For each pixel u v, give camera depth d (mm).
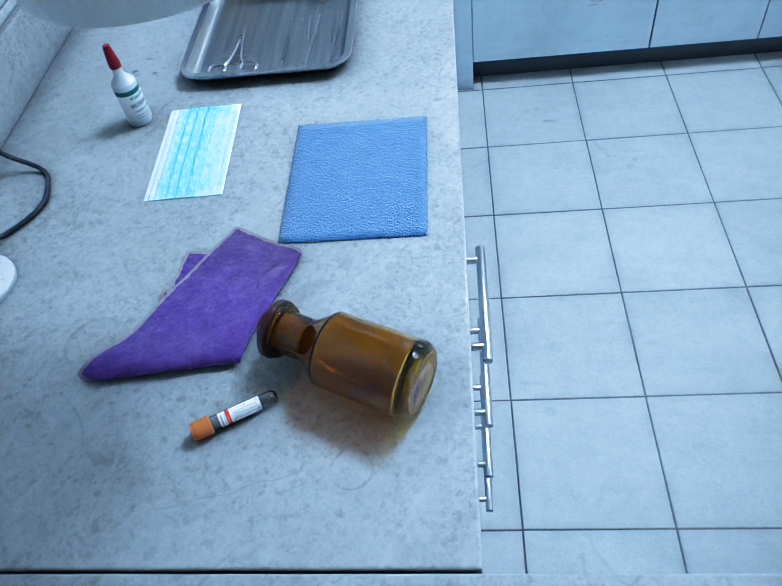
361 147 832
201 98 942
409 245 725
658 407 1545
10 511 585
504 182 2060
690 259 1797
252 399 612
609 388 1589
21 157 904
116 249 773
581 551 1369
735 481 1421
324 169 814
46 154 902
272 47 1001
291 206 781
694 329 1662
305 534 543
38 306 732
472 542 524
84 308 722
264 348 614
